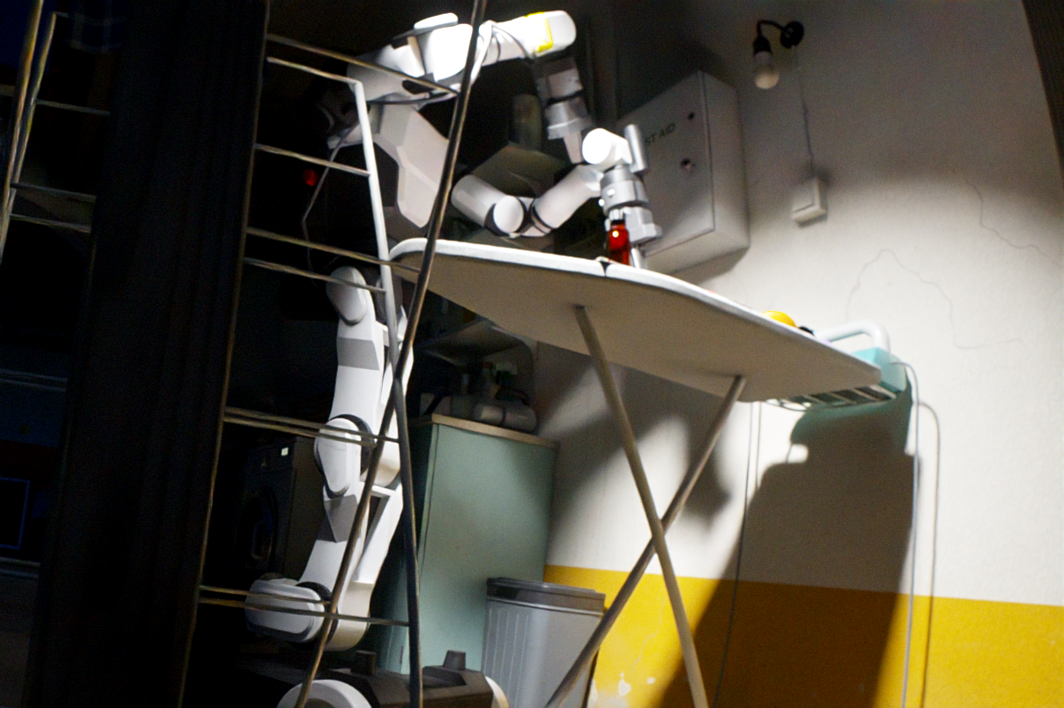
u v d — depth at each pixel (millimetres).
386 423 969
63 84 3788
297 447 2864
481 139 2765
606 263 955
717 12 1529
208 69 498
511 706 1869
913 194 1037
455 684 1419
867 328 1081
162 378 490
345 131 1490
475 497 2139
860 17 1108
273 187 5048
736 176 1471
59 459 519
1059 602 743
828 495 1234
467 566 2133
